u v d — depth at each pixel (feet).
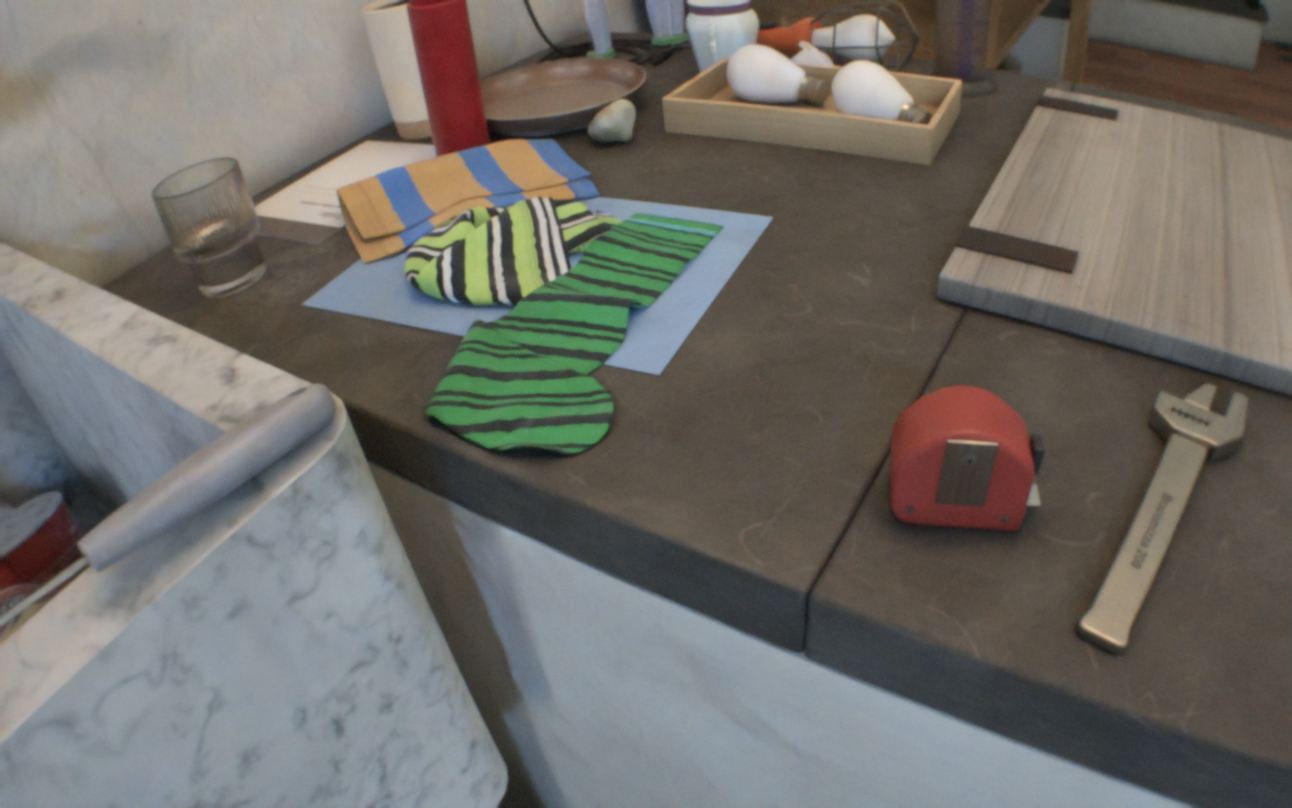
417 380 1.638
